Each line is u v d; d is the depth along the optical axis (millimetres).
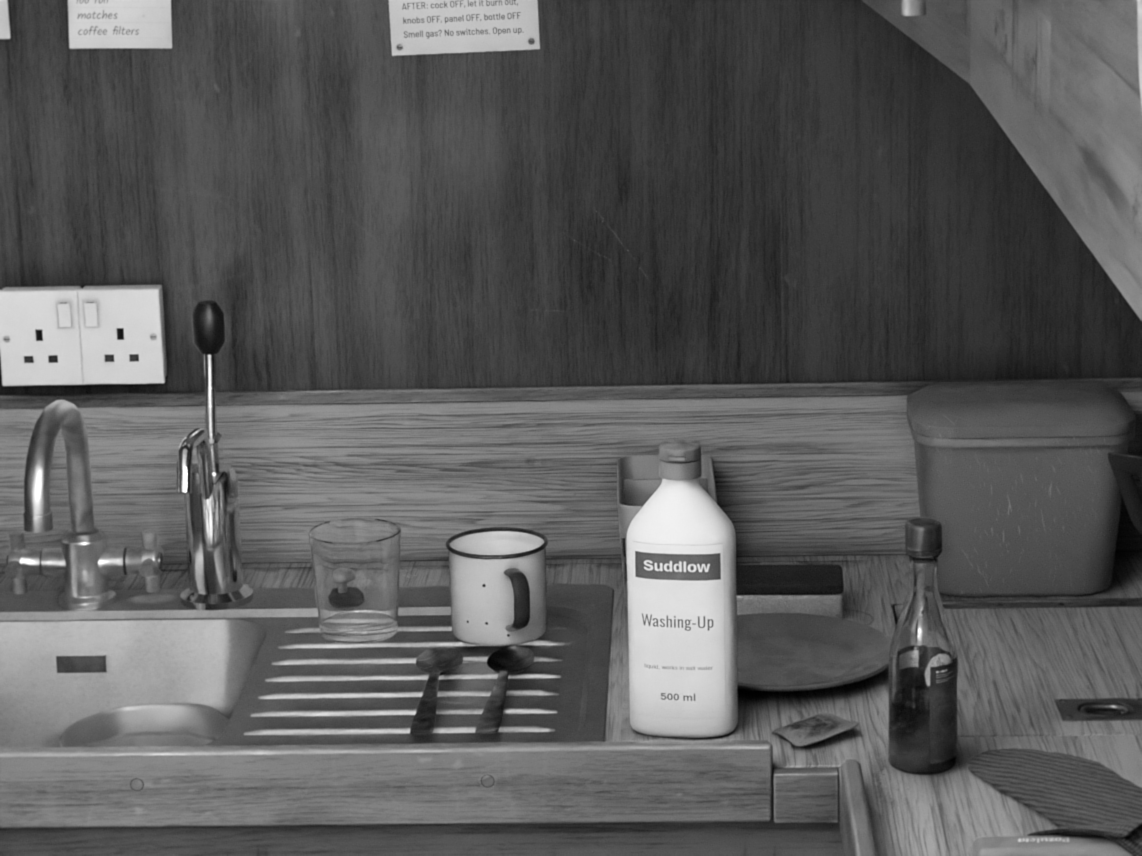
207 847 2230
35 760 2192
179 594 2630
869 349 2658
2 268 2667
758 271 2644
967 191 2620
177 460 2451
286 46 2609
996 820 2075
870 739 2237
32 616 2588
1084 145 1187
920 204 2625
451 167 2631
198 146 2634
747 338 2660
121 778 2193
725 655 2232
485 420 2685
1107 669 2380
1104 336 2648
